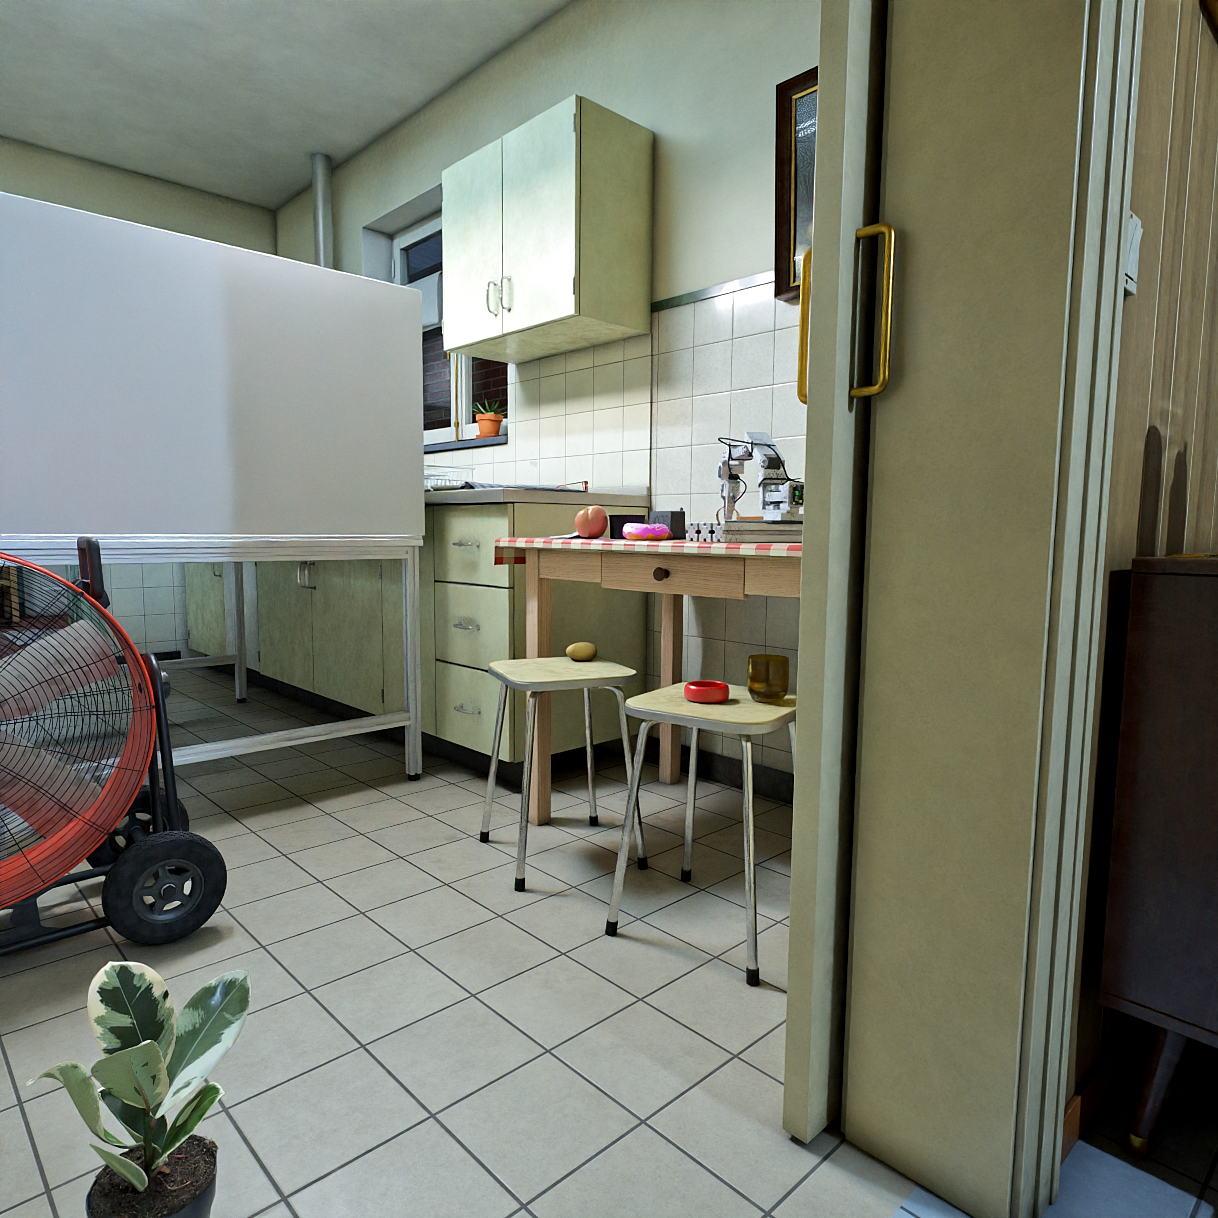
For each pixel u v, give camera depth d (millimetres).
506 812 2255
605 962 1479
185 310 1965
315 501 2223
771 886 1802
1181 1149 1042
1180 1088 1157
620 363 2730
